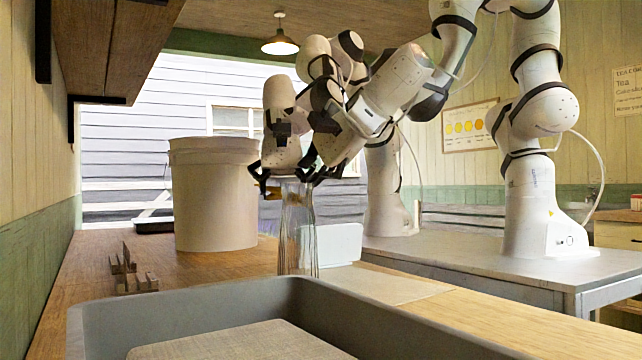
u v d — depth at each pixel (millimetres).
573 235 1008
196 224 1337
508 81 3324
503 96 3366
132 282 818
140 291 822
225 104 5685
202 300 481
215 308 488
